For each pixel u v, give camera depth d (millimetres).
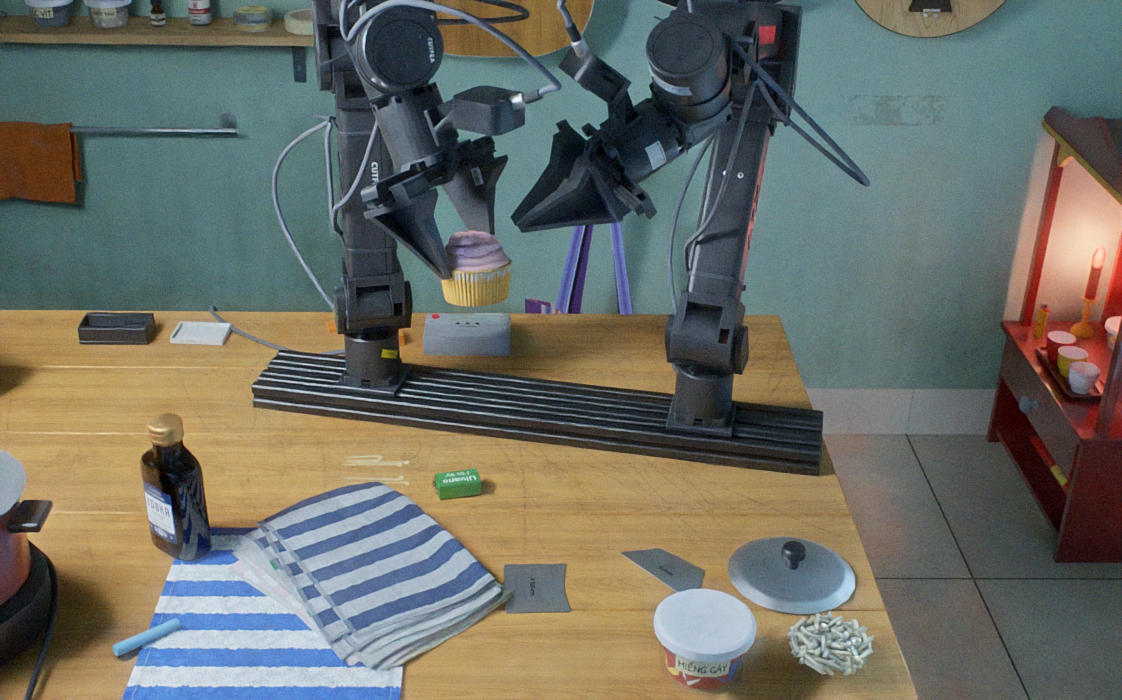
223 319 1741
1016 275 2989
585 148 1162
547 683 1170
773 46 1370
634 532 1363
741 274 1421
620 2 2690
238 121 2793
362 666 1179
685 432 1472
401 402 1517
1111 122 2793
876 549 2786
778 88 1148
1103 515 2700
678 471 1460
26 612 1172
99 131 2718
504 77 2758
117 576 1288
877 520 2875
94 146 2813
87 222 2893
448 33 2555
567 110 2793
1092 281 2917
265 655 1190
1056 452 2742
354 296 1453
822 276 2983
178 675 1166
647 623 1241
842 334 3052
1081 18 2721
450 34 2556
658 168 1169
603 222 1162
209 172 2844
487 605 1247
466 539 1348
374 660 1175
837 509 1403
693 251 1422
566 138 1183
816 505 1409
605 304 3006
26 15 2676
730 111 1162
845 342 3062
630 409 1517
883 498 2947
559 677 1177
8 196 2788
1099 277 2913
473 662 1192
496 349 1674
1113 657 2509
